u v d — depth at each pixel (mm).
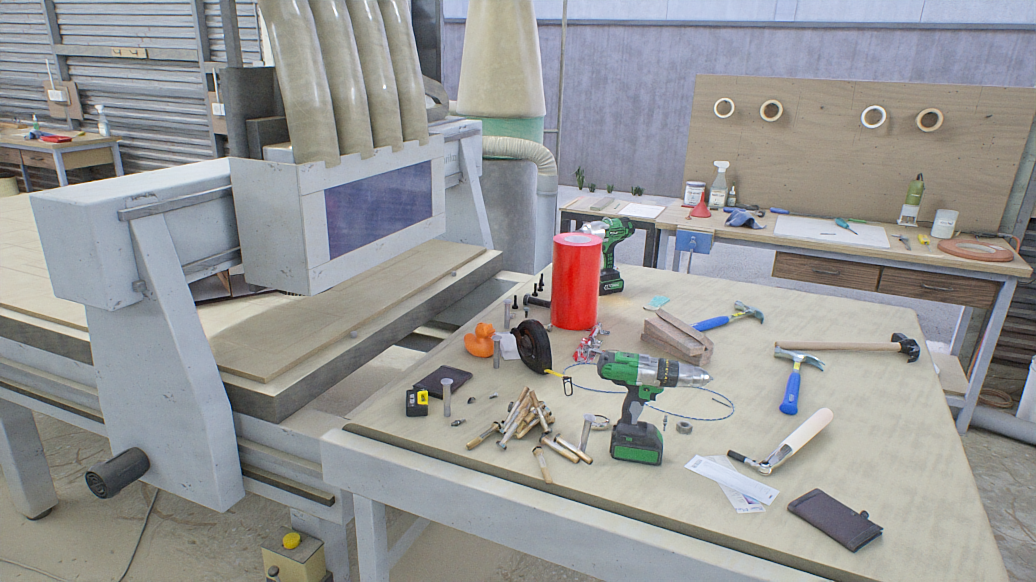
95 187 1427
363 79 1701
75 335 1844
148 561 2220
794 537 1127
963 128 3124
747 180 3612
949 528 1157
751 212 3542
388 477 1354
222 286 2134
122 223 1373
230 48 1489
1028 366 3458
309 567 1631
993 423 3043
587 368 1695
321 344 1788
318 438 1545
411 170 1894
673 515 1172
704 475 1283
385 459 1341
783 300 2185
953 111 3118
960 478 1294
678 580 1132
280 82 1482
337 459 1402
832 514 1162
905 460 1347
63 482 2599
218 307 2012
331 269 1628
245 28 4842
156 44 5241
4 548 2261
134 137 5727
